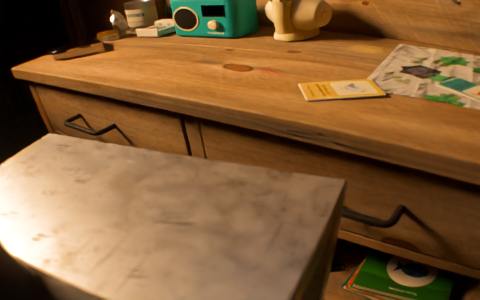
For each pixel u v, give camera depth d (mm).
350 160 370
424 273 544
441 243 362
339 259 662
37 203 292
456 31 534
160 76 503
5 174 338
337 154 375
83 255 236
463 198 315
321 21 588
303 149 398
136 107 528
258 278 211
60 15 3305
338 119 349
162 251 237
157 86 468
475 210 313
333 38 626
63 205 288
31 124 2008
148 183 308
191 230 254
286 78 456
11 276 176
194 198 286
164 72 517
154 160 339
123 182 312
